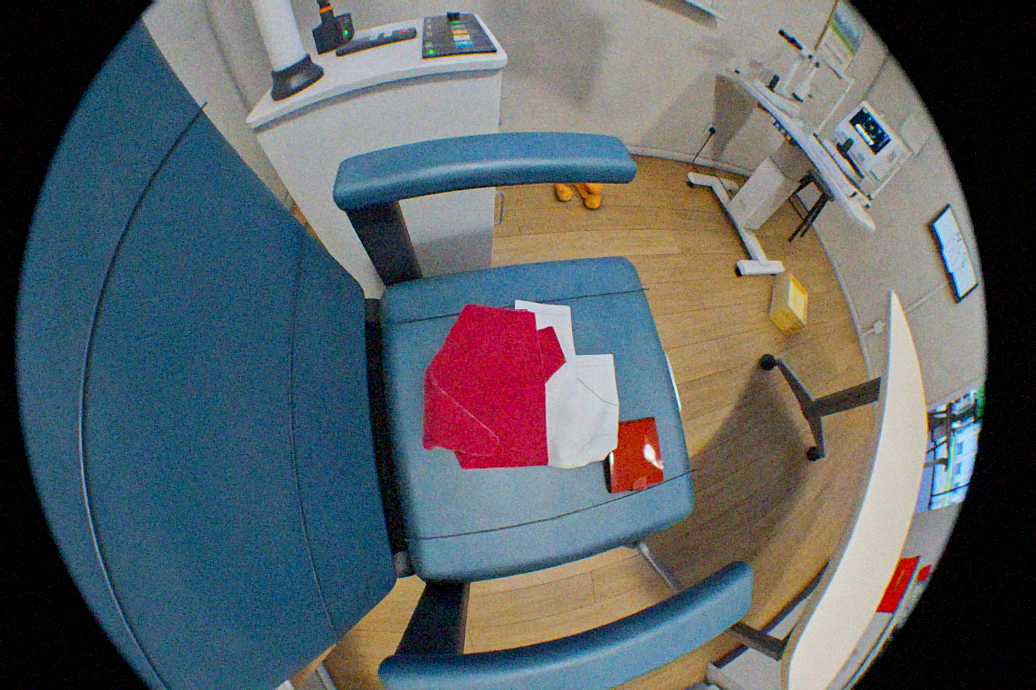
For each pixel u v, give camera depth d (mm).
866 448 941
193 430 116
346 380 335
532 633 735
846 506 826
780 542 811
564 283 498
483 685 146
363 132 395
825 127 855
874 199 748
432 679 147
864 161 344
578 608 770
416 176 299
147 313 89
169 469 88
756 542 824
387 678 142
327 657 618
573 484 401
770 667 337
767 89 606
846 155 428
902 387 248
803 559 759
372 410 434
